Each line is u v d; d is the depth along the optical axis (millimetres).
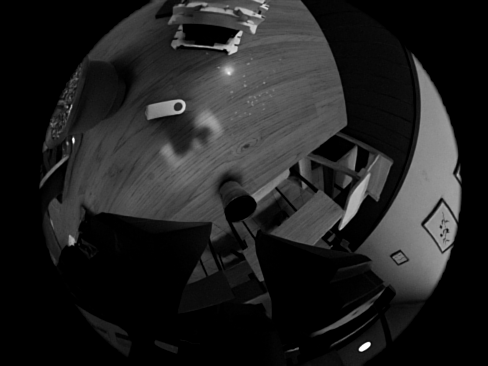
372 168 678
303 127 228
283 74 158
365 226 1256
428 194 272
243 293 775
